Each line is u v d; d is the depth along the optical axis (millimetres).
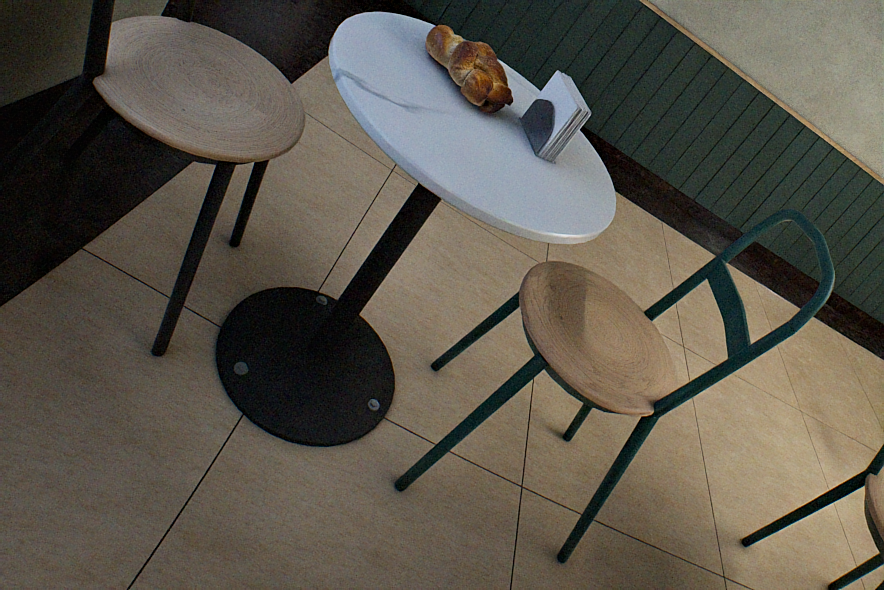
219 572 941
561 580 1294
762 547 1758
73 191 1285
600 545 1432
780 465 2164
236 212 1551
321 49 2490
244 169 1690
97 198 1310
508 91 1229
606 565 1395
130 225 1314
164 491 978
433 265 1909
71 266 1161
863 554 2016
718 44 3419
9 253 1110
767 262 3800
